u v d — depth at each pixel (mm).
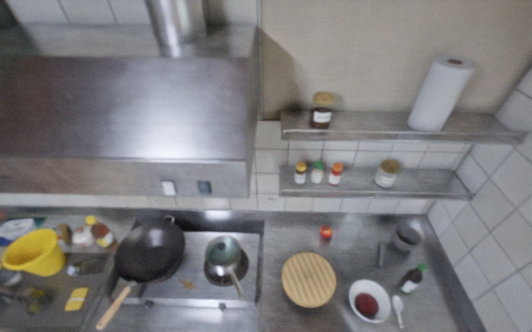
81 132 630
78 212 1549
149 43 707
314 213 1470
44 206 1525
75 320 1160
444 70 777
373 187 1135
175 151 620
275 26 835
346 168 1223
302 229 1486
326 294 1123
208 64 631
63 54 652
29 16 840
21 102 640
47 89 640
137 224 1560
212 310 1330
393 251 1380
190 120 623
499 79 926
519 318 918
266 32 848
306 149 1171
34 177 668
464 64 778
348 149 1158
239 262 1309
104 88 636
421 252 1375
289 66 922
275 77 952
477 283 1088
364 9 793
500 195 983
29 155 630
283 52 890
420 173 1194
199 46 686
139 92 632
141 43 708
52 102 638
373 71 922
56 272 1318
